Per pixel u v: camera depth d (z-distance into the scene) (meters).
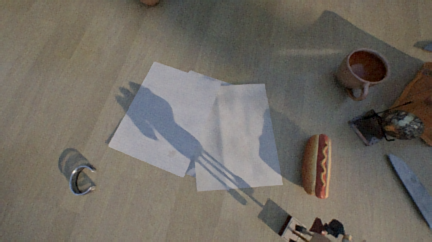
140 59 0.539
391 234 0.412
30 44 0.552
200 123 0.481
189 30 0.571
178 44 0.555
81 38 0.560
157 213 0.420
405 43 0.561
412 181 0.437
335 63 0.539
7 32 0.564
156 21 0.580
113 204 0.425
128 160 0.454
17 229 0.409
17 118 0.484
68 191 0.432
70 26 0.573
